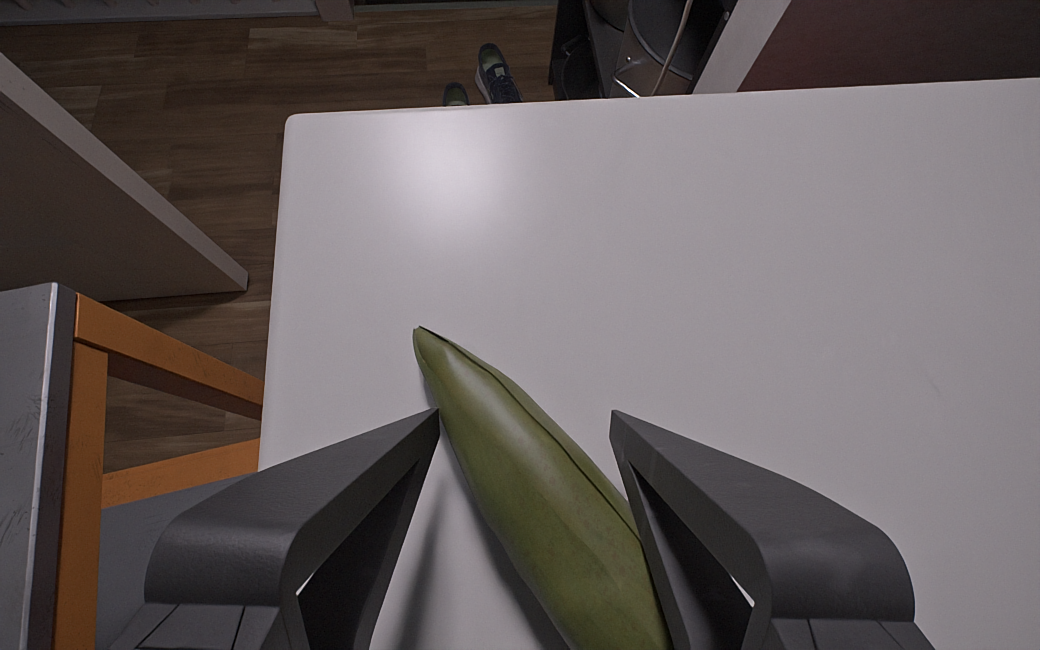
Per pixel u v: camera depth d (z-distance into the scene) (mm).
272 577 65
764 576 65
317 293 172
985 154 208
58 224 778
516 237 184
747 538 69
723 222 190
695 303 177
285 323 168
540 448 127
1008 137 212
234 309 1068
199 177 1183
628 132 204
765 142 205
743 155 202
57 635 235
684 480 90
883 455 161
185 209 1150
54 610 237
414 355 166
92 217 770
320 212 184
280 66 1317
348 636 91
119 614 588
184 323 1052
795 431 162
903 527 153
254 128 1241
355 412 158
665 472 100
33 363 261
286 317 169
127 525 623
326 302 171
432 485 151
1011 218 197
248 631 62
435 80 1323
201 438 969
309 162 192
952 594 147
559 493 121
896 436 163
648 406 163
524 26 1410
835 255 187
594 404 163
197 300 1071
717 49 430
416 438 122
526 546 120
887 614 64
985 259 189
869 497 156
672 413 163
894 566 65
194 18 1358
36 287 276
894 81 414
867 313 179
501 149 198
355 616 94
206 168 1193
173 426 975
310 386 161
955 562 150
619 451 133
